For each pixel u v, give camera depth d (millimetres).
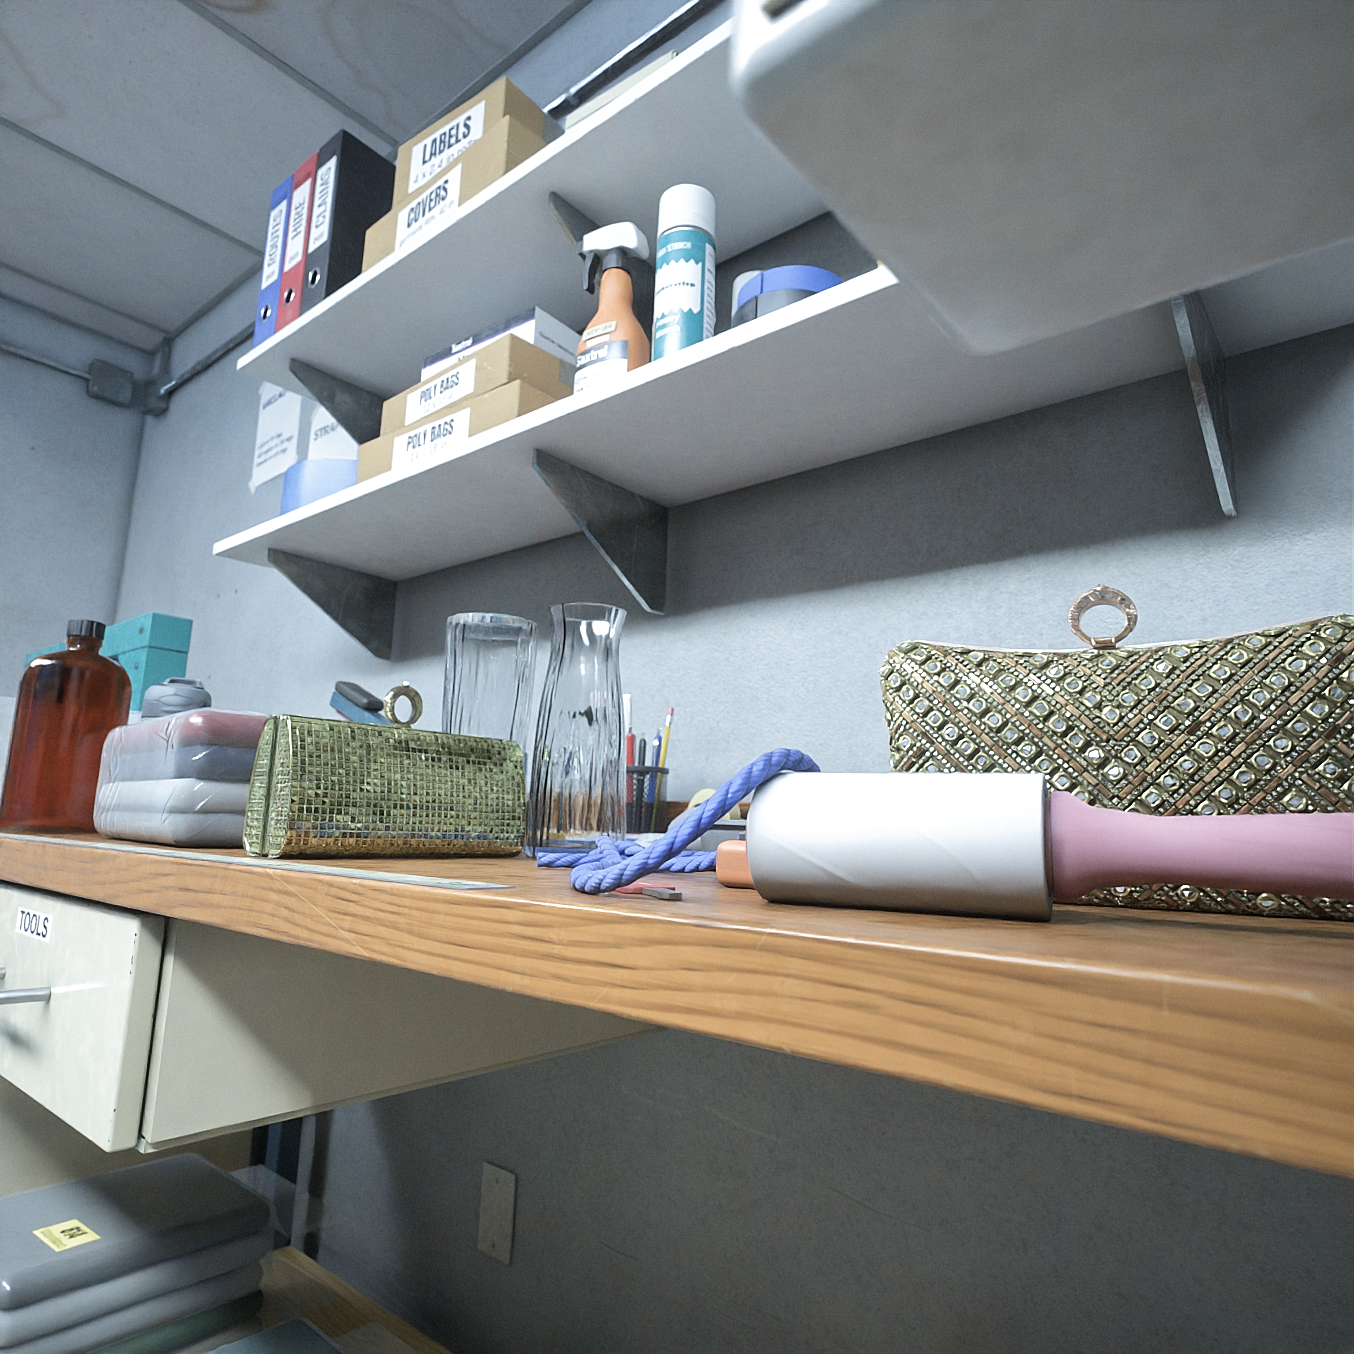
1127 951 221
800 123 117
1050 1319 778
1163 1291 728
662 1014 276
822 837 313
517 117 1234
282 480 2046
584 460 1062
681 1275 1027
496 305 1338
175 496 2475
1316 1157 170
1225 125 115
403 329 1412
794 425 953
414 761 616
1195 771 351
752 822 326
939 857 296
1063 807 294
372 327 1409
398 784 601
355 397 1596
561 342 1187
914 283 151
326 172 1452
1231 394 799
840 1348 894
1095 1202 770
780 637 1076
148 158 1948
